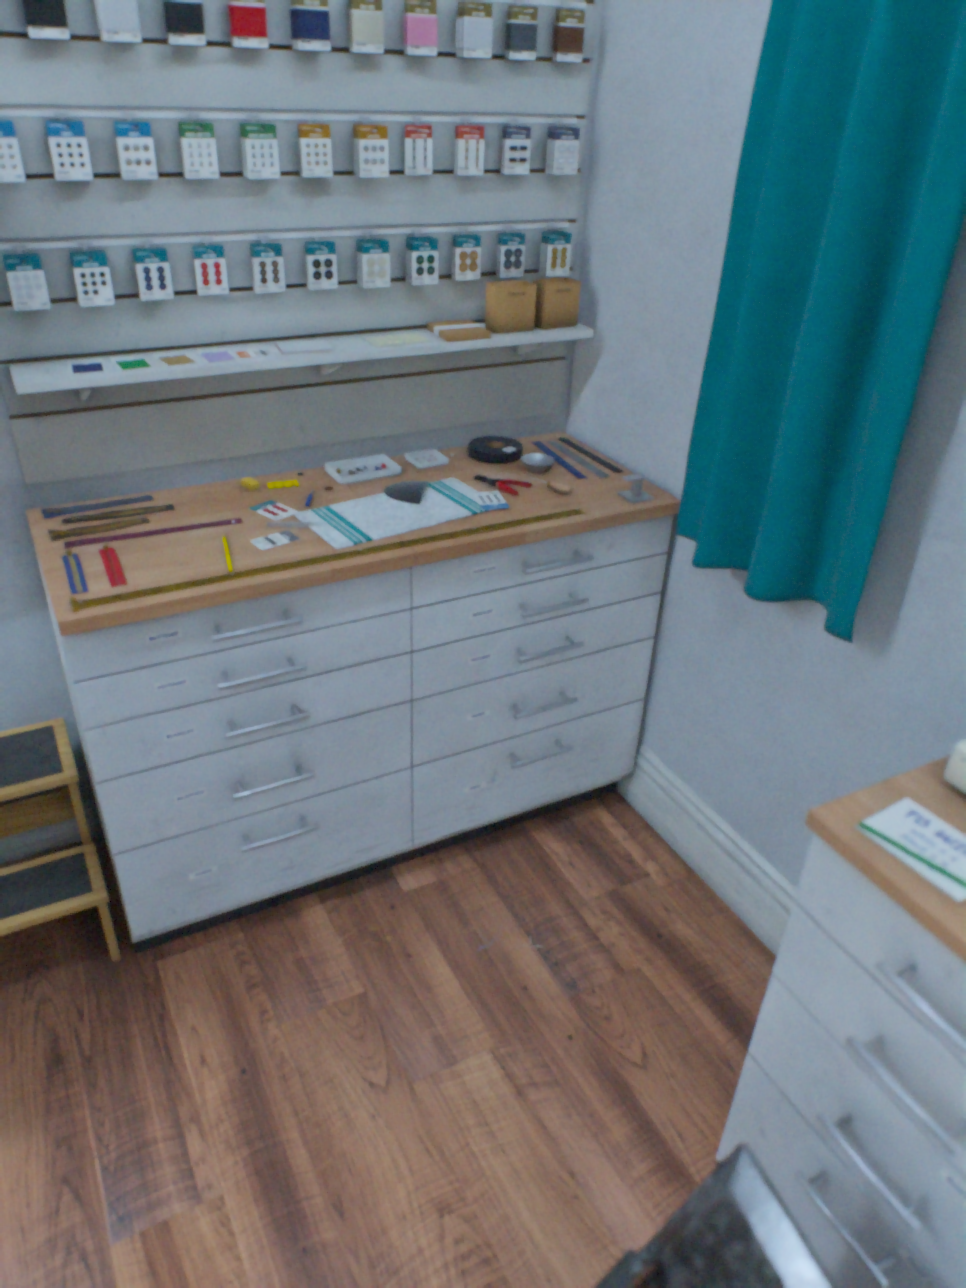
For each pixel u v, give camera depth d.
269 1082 1.844
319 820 2.075
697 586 2.141
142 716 1.745
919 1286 1.257
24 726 2.126
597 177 2.135
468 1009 2.002
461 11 1.824
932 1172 1.188
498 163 2.036
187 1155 1.716
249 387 2.021
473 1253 1.593
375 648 1.916
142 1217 1.622
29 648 2.094
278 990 2.026
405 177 1.959
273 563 1.762
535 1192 1.682
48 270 1.740
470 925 2.197
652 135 1.945
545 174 2.097
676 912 2.254
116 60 1.634
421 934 2.169
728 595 2.053
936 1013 1.075
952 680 1.590
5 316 1.744
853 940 1.222
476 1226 1.630
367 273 1.967
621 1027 1.978
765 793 2.089
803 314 1.614
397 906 2.238
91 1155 1.710
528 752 2.288
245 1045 1.910
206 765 1.861
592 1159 1.737
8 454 1.879
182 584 1.677
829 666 1.833
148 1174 1.685
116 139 1.678
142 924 1.984
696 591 2.148
